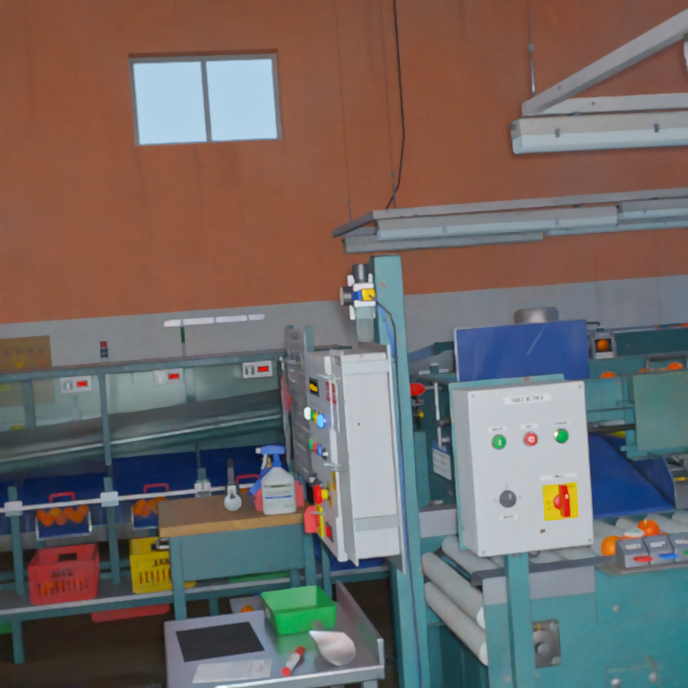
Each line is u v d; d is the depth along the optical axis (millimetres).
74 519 5532
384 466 2297
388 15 8262
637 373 2856
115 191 7948
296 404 4060
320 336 8230
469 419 2012
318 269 8216
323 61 8186
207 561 3691
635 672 2233
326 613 2425
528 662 2161
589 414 2870
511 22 8427
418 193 8333
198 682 2142
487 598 2179
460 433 2081
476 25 8380
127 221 7968
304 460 3960
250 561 3716
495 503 2023
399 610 2399
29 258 7856
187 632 2485
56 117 7866
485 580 2177
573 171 8540
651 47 2682
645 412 2811
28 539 7900
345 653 2232
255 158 8116
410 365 5988
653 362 3596
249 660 2254
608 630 2225
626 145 3602
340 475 2252
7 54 7798
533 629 2183
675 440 2827
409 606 2401
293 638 2383
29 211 7849
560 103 3571
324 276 8225
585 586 2214
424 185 8340
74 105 7885
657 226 7181
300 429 4002
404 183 8313
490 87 8411
